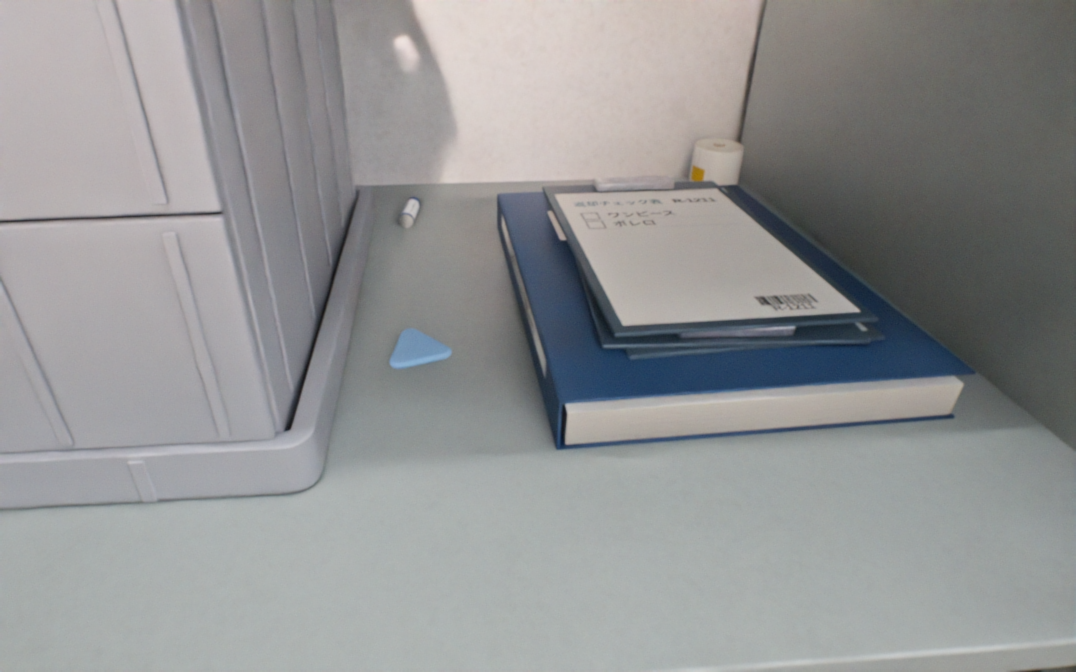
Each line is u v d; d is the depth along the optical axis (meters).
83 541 0.300
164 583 0.280
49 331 0.268
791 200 0.639
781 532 0.301
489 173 0.807
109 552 0.294
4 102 0.221
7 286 0.256
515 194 0.608
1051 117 0.355
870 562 0.286
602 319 0.394
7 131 0.226
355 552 0.294
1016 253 0.381
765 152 0.689
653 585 0.277
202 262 0.258
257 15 0.304
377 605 0.270
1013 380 0.386
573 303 0.425
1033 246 0.369
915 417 0.370
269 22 0.316
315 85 0.442
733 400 0.350
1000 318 0.394
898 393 0.359
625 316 0.375
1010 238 0.385
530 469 0.340
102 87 0.221
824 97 0.575
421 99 0.756
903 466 0.338
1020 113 0.375
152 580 0.281
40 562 0.289
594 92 0.763
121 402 0.290
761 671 0.247
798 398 0.354
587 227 0.491
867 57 0.512
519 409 0.384
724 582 0.278
